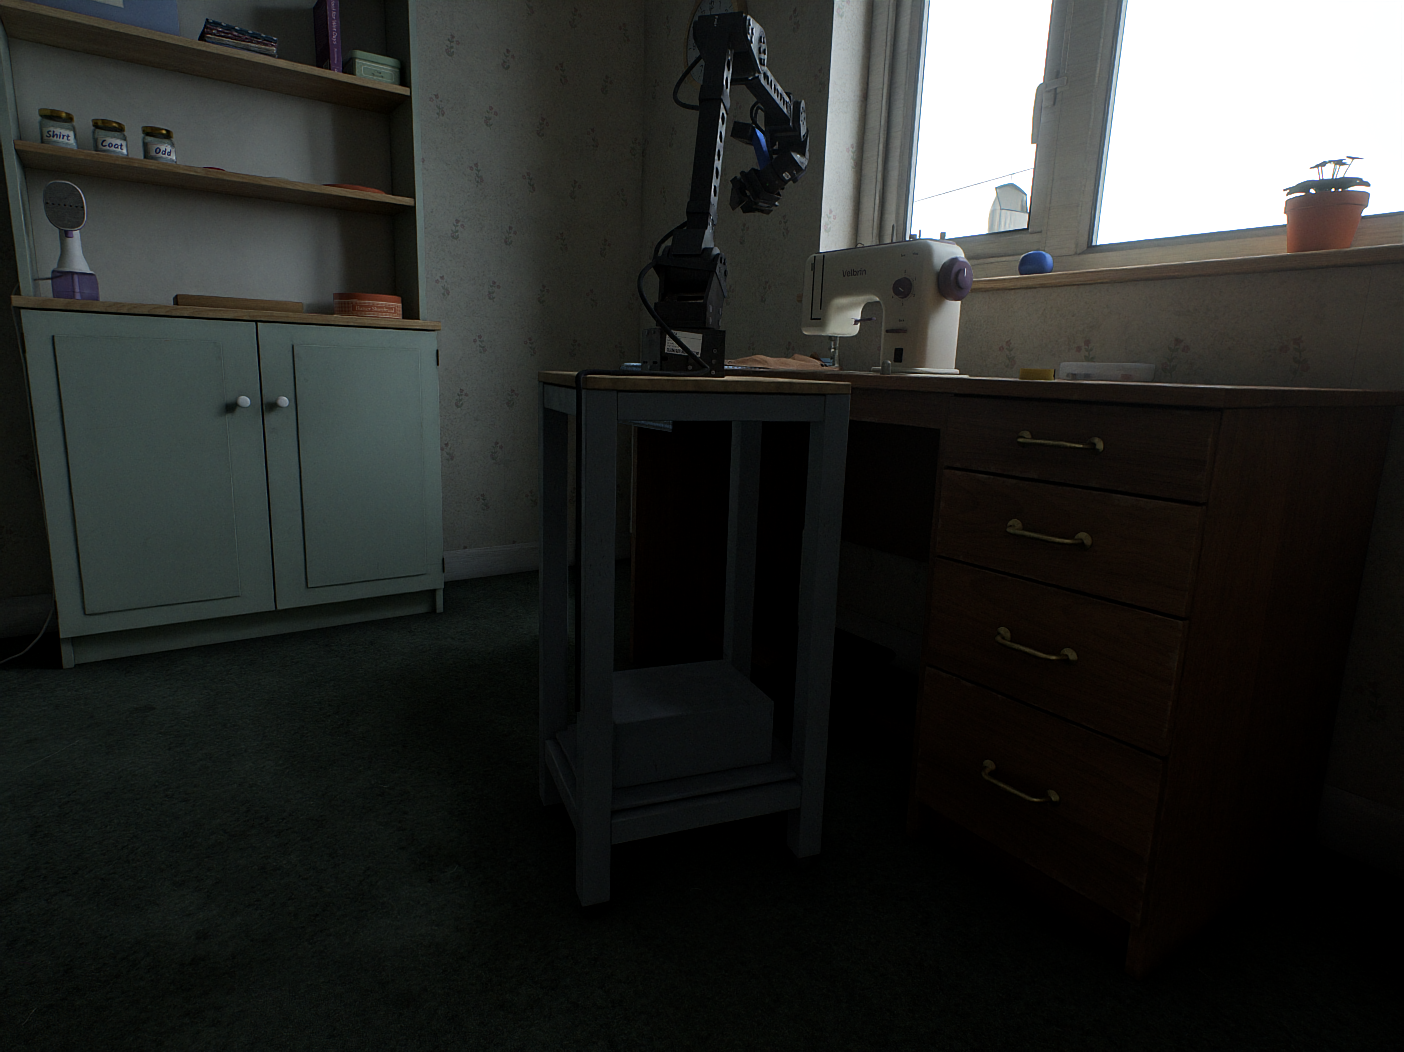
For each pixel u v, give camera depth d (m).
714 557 2.122
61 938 1.039
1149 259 1.626
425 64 2.424
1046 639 1.070
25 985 0.963
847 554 2.196
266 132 2.196
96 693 1.762
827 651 1.162
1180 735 0.969
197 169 1.939
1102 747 1.019
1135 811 0.991
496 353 2.695
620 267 2.903
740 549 1.380
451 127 2.495
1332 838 1.325
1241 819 1.131
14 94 1.901
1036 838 1.107
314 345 2.053
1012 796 1.132
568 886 1.164
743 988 0.985
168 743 1.550
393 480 2.219
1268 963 1.063
